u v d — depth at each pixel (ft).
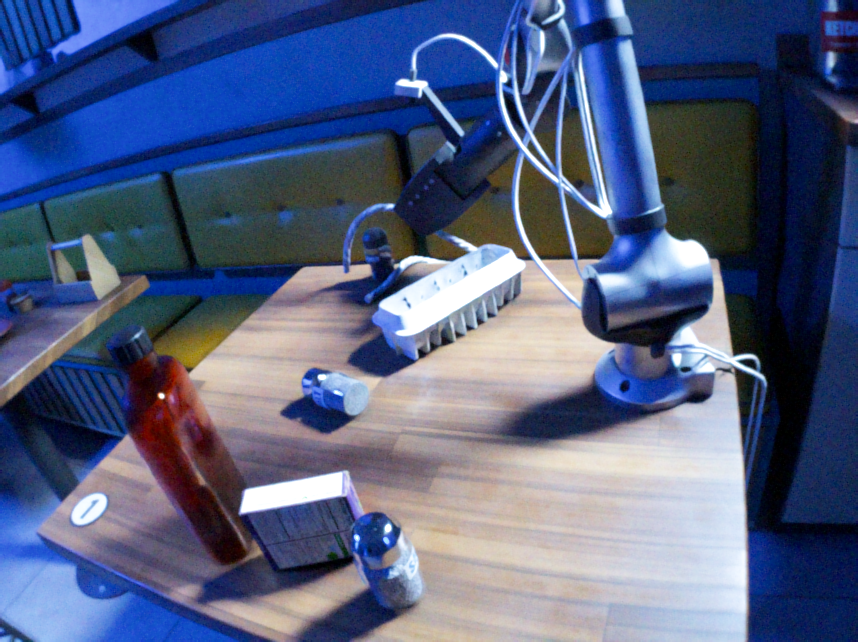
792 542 3.500
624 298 1.548
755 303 3.686
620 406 1.730
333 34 4.264
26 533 5.110
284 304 2.881
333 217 4.764
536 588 1.250
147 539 1.606
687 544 1.249
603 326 1.632
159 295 6.075
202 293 6.048
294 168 4.633
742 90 3.343
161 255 5.707
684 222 3.676
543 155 1.673
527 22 1.811
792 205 3.336
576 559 1.295
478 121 2.343
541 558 1.321
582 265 2.589
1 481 6.006
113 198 5.629
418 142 4.149
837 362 2.633
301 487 1.368
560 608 1.190
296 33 4.357
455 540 1.425
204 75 4.864
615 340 1.626
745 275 3.883
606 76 1.431
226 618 1.317
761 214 3.852
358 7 4.055
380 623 1.247
